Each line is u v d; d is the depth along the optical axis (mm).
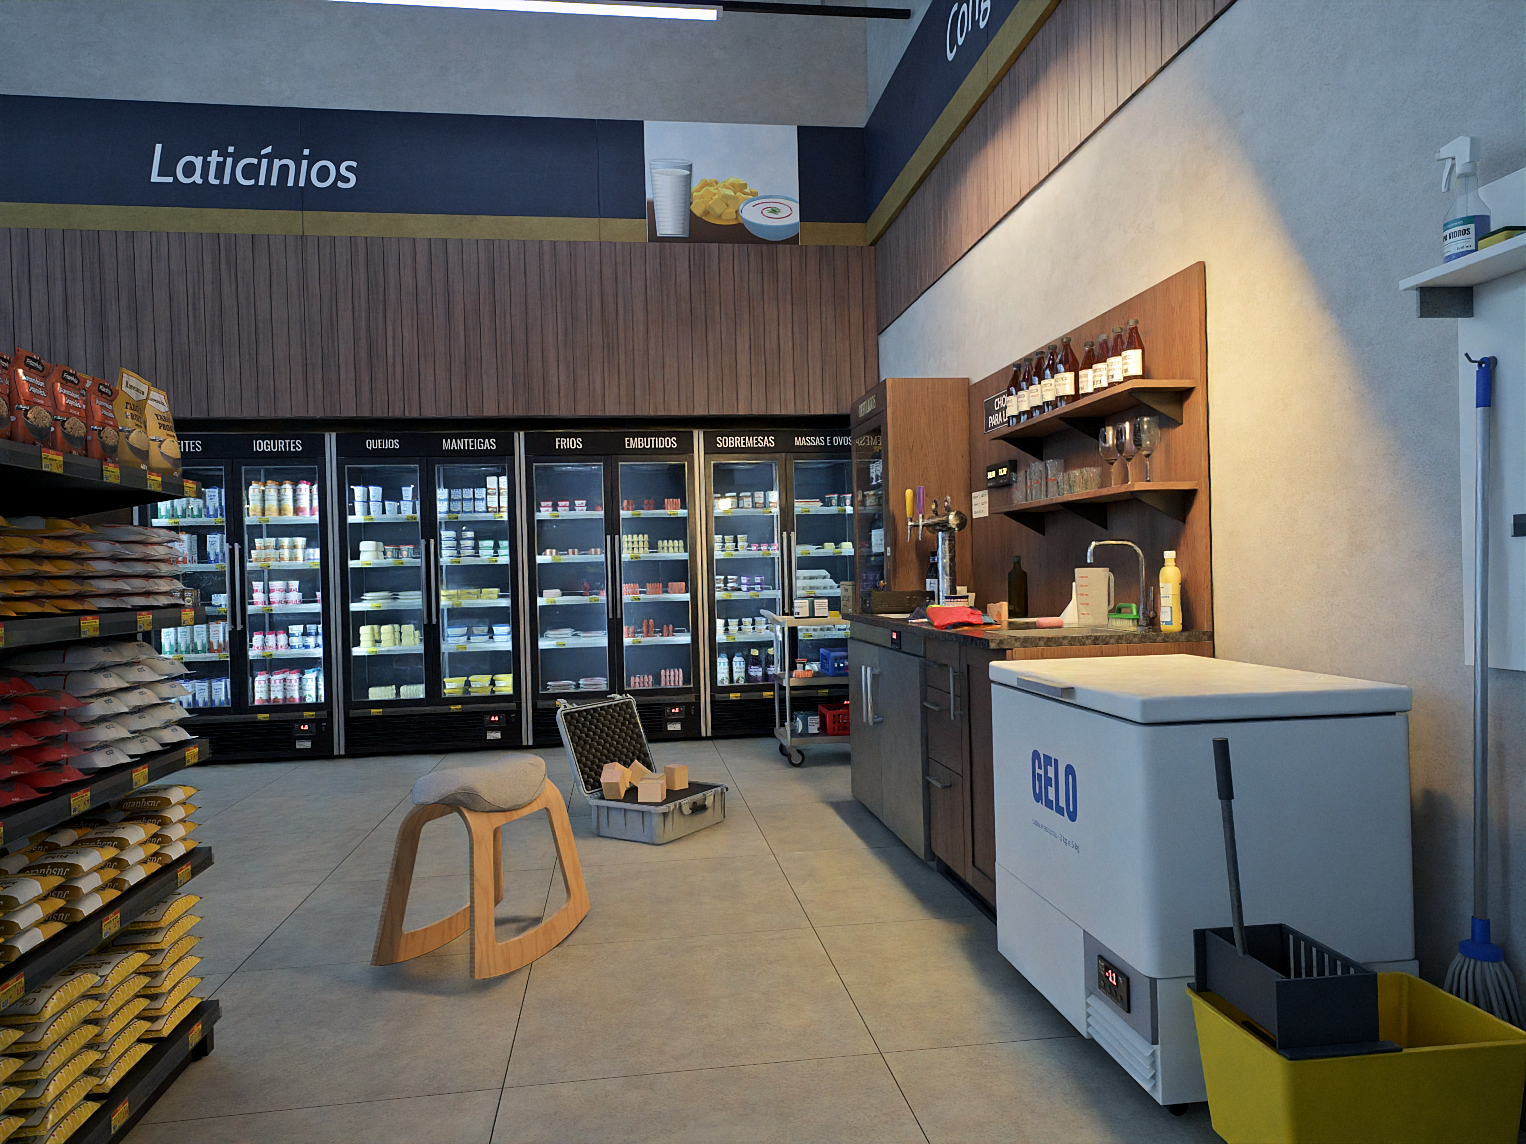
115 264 6192
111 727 2133
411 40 6550
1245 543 2881
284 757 6759
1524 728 2017
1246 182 2840
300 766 6410
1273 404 2745
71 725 1987
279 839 4597
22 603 1839
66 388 1979
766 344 6714
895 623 3951
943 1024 2560
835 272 6773
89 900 2004
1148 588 3355
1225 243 2942
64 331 6156
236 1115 2227
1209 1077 1919
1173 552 3057
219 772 6289
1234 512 2929
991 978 2836
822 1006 2681
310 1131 2152
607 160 6644
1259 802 2086
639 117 6740
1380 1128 1715
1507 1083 1739
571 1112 2191
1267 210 2753
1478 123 2090
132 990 2165
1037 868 2592
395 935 2987
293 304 6325
